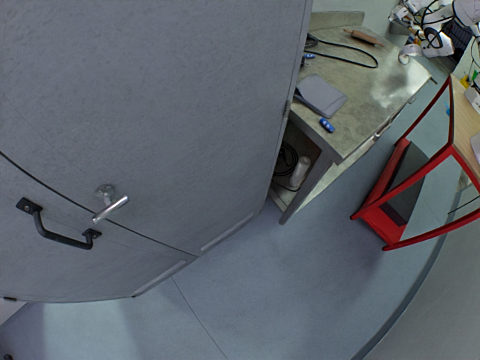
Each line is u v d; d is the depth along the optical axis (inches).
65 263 12.26
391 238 41.82
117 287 24.71
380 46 29.55
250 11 7.05
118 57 5.63
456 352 9.38
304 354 36.48
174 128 10.39
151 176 12.22
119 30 4.84
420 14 17.74
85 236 11.29
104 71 5.68
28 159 5.50
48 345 32.17
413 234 47.12
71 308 40.06
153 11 5.00
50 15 2.60
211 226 28.95
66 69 4.55
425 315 26.14
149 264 25.32
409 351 21.10
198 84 9.04
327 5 26.69
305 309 41.46
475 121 19.98
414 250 45.02
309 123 19.51
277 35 9.07
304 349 37.07
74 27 3.63
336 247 47.50
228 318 41.30
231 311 42.02
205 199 20.24
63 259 11.75
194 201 19.01
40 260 9.74
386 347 28.32
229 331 39.93
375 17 35.70
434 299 27.45
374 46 29.13
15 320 32.32
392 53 28.72
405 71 25.84
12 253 7.12
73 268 13.58
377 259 45.23
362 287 42.51
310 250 47.58
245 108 12.80
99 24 4.19
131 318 40.65
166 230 20.14
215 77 9.30
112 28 4.62
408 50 22.06
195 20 6.22
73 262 12.98
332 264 45.72
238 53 8.82
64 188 8.04
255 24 7.81
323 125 19.40
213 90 9.94
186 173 14.53
